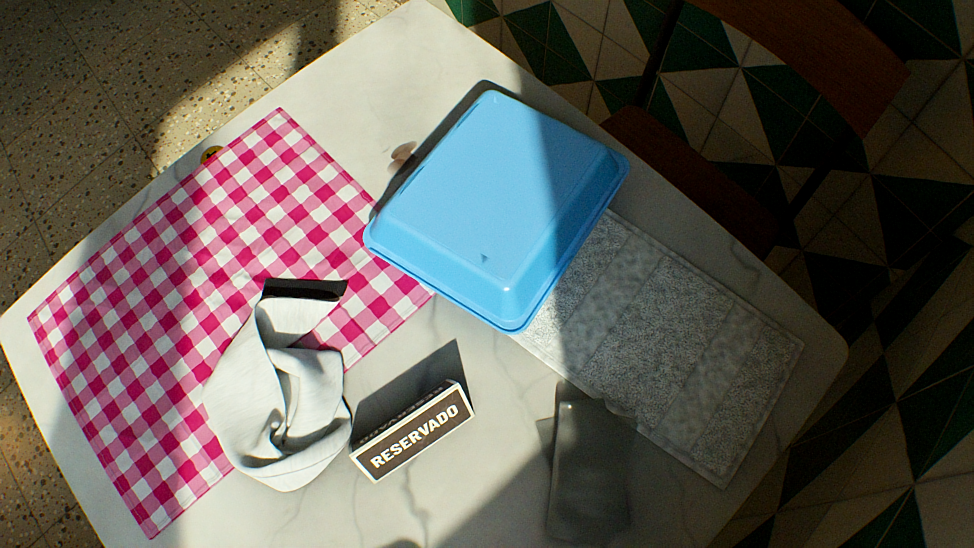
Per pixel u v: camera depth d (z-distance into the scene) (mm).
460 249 543
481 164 582
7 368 1330
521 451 542
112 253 633
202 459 538
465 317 598
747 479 523
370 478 523
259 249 631
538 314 594
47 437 542
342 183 663
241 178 670
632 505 519
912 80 733
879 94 688
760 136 1083
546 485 529
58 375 571
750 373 563
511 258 538
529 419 555
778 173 1106
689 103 1181
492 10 1484
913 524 378
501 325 548
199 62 1745
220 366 561
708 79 1094
